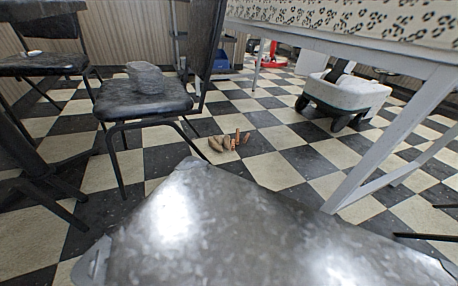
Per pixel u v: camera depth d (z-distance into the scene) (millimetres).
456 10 277
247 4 737
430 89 335
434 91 331
